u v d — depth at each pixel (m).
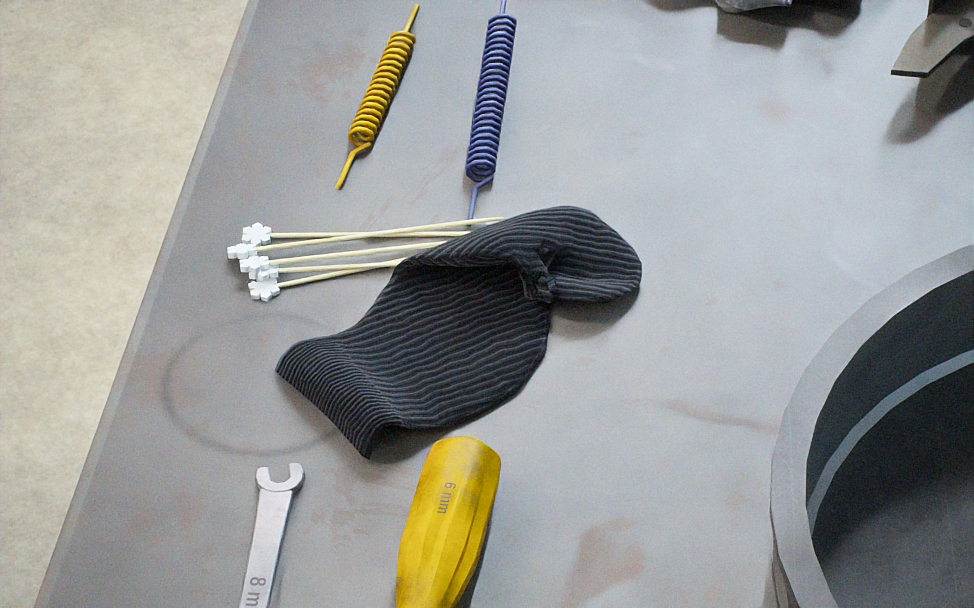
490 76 1.213
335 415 1.091
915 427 1.074
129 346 1.132
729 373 1.109
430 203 1.179
